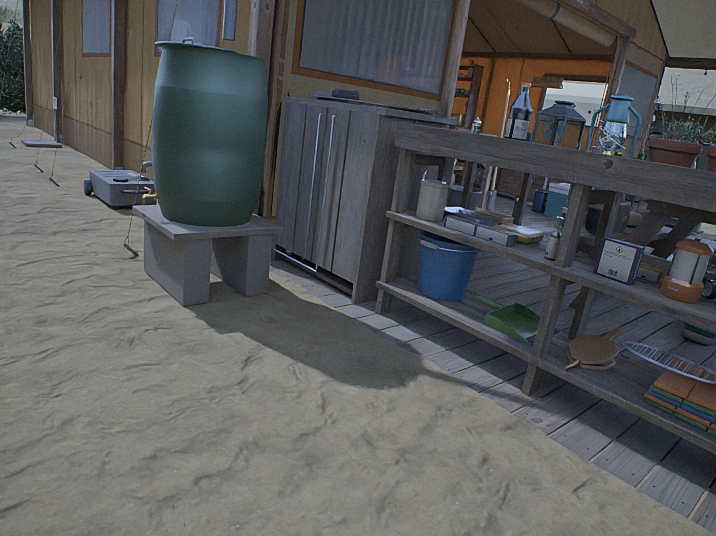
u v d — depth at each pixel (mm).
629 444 1557
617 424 1663
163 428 1344
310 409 1531
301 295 2433
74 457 1190
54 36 6142
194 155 2001
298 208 2666
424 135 1982
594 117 1582
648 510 1276
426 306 2074
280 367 1751
